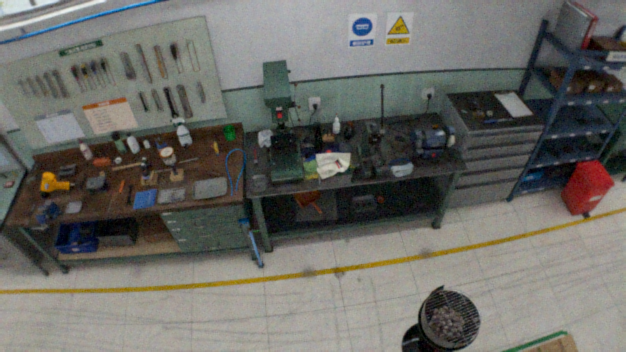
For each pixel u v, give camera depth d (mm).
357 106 2841
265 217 3062
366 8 2235
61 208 2341
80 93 2304
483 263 2908
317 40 2371
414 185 3227
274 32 2284
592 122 2783
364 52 2485
